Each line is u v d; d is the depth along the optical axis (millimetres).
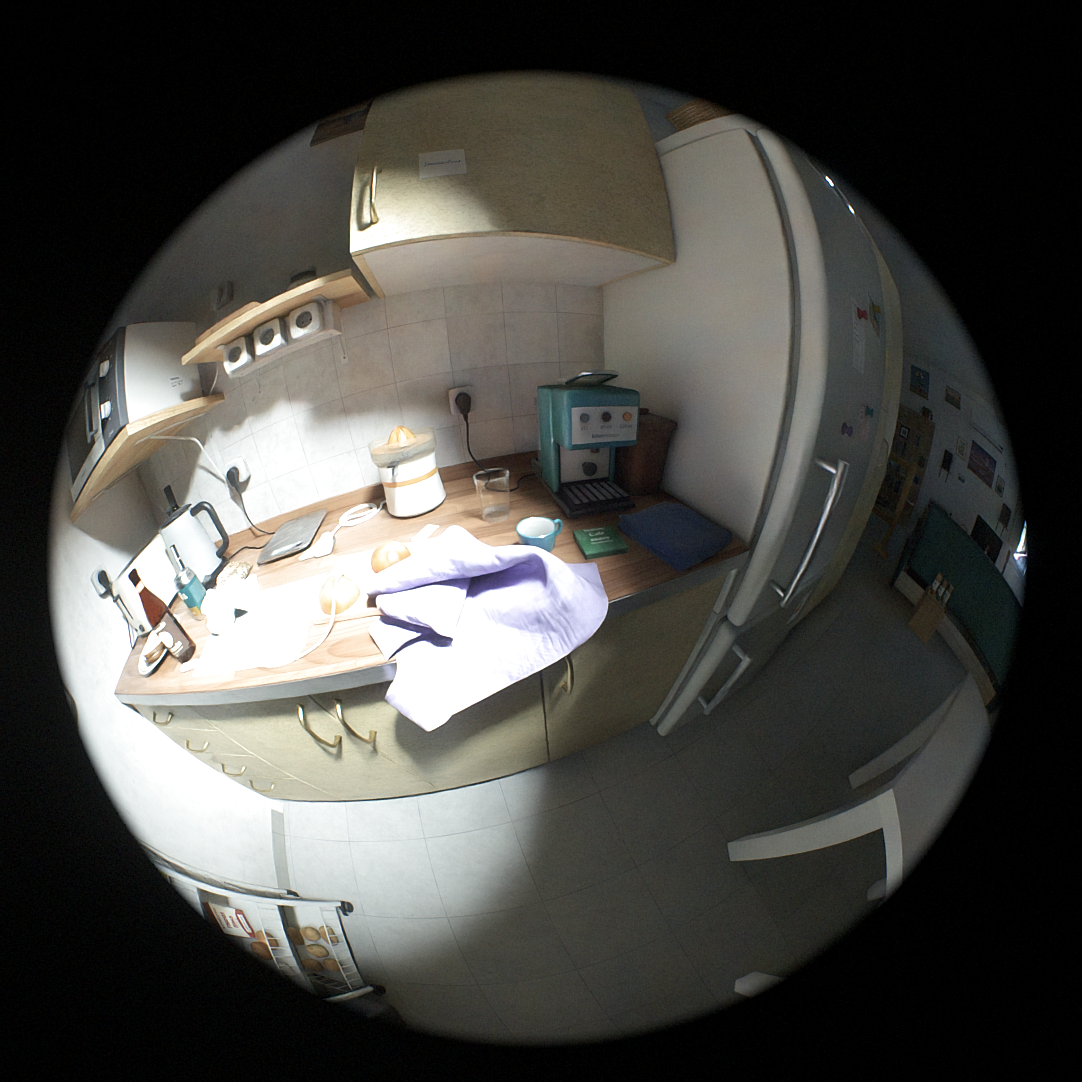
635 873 558
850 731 699
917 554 999
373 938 274
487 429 771
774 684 1048
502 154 152
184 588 311
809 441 300
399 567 345
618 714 765
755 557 465
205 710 282
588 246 332
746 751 838
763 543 439
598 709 682
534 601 343
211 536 581
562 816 770
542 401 558
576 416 457
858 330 192
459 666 330
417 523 606
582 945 341
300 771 487
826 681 963
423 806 790
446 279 459
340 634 357
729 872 459
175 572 426
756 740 862
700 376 459
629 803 781
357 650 335
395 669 334
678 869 534
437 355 612
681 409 544
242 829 351
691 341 439
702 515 567
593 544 479
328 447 637
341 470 685
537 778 896
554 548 497
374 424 655
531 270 467
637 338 579
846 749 643
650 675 669
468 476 817
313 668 307
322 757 465
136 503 310
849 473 407
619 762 919
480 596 380
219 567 484
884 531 2022
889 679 782
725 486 497
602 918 429
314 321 353
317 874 441
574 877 576
